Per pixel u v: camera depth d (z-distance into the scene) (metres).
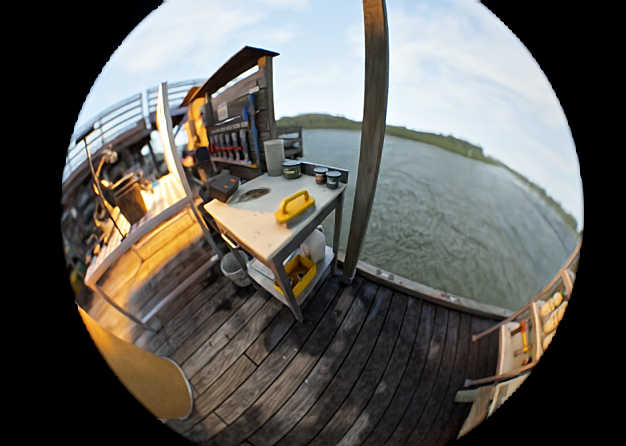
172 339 0.526
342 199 0.797
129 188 0.404
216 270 1.197
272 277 0.879
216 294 0.994
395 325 0.834
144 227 0.489
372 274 1.141
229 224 0.488
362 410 0.356
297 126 4.464
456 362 0.435
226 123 0.978
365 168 0.615
